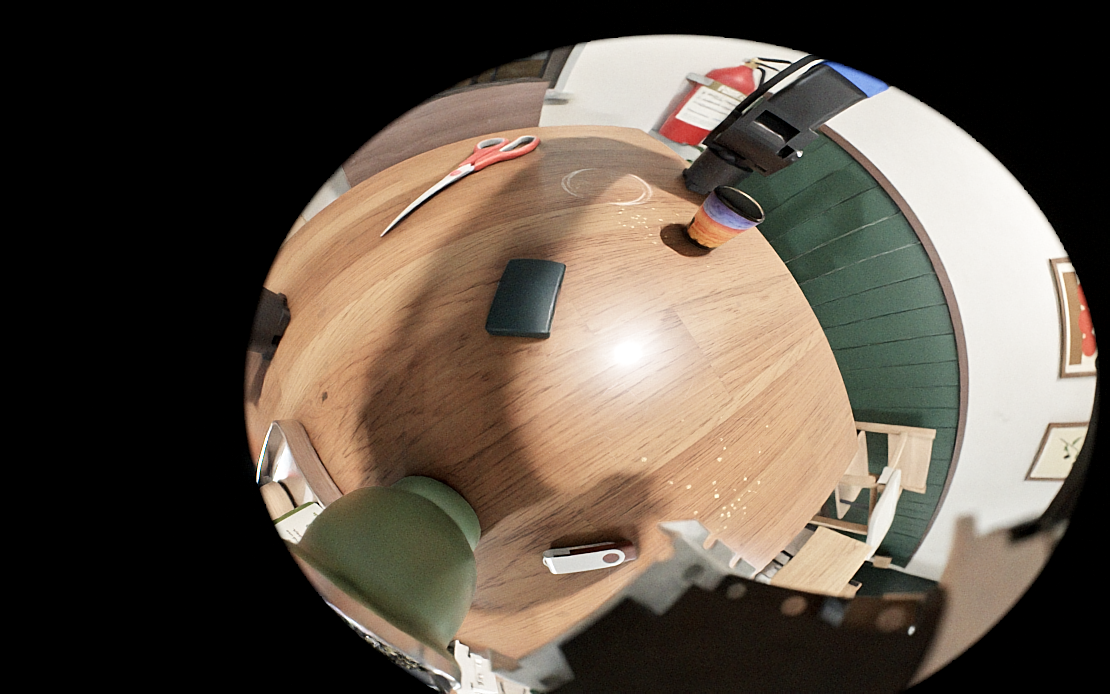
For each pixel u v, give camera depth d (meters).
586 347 0.129
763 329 0.196
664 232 0.156
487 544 0.090
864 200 0.328
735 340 0.180
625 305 0.141
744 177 0.147
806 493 0.224
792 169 0.387
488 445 0.101
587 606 0.110
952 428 0.490
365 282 0.052
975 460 0.406
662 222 0.156
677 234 0.162
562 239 0.121
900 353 0.584
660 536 0.143
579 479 0.123
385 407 0.070
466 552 0.053
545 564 0.099
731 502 0.172
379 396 0.068
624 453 0.136
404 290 0.073
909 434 0.576
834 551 0.358
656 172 0.157
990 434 0.333
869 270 0.501
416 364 0.082
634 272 0.144
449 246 0.084
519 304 0.100
